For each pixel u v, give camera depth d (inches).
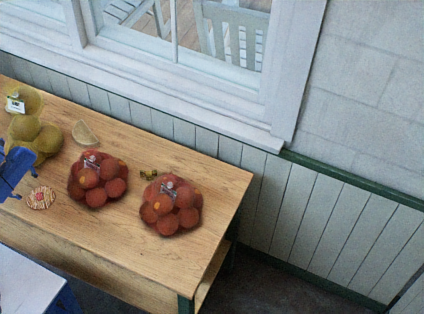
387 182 67.49
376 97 57.67
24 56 78.50
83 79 76.18
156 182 67.03
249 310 94.17
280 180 76.91
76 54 77.52
